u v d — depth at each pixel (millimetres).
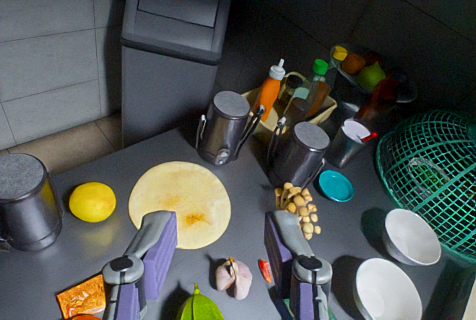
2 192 346
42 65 1219
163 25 1048
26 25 1081
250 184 625
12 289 403
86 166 551
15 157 377
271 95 683
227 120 539
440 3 838
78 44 1261
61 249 451
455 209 745
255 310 470
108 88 1521
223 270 462
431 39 886
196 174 594
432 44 889
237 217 568
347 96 915
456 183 806
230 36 1462
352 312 508
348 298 522
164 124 1345
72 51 1264
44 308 399
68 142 1473
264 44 1334
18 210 359
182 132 667
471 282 540
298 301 82
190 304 396
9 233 394
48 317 394
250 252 530
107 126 1600
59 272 431
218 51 1098
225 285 451
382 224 650
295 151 555
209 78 1175
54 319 395
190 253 500
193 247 502
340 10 1044
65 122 1486
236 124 549
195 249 507
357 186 704
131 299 79
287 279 99
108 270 89
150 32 1044
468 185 793
